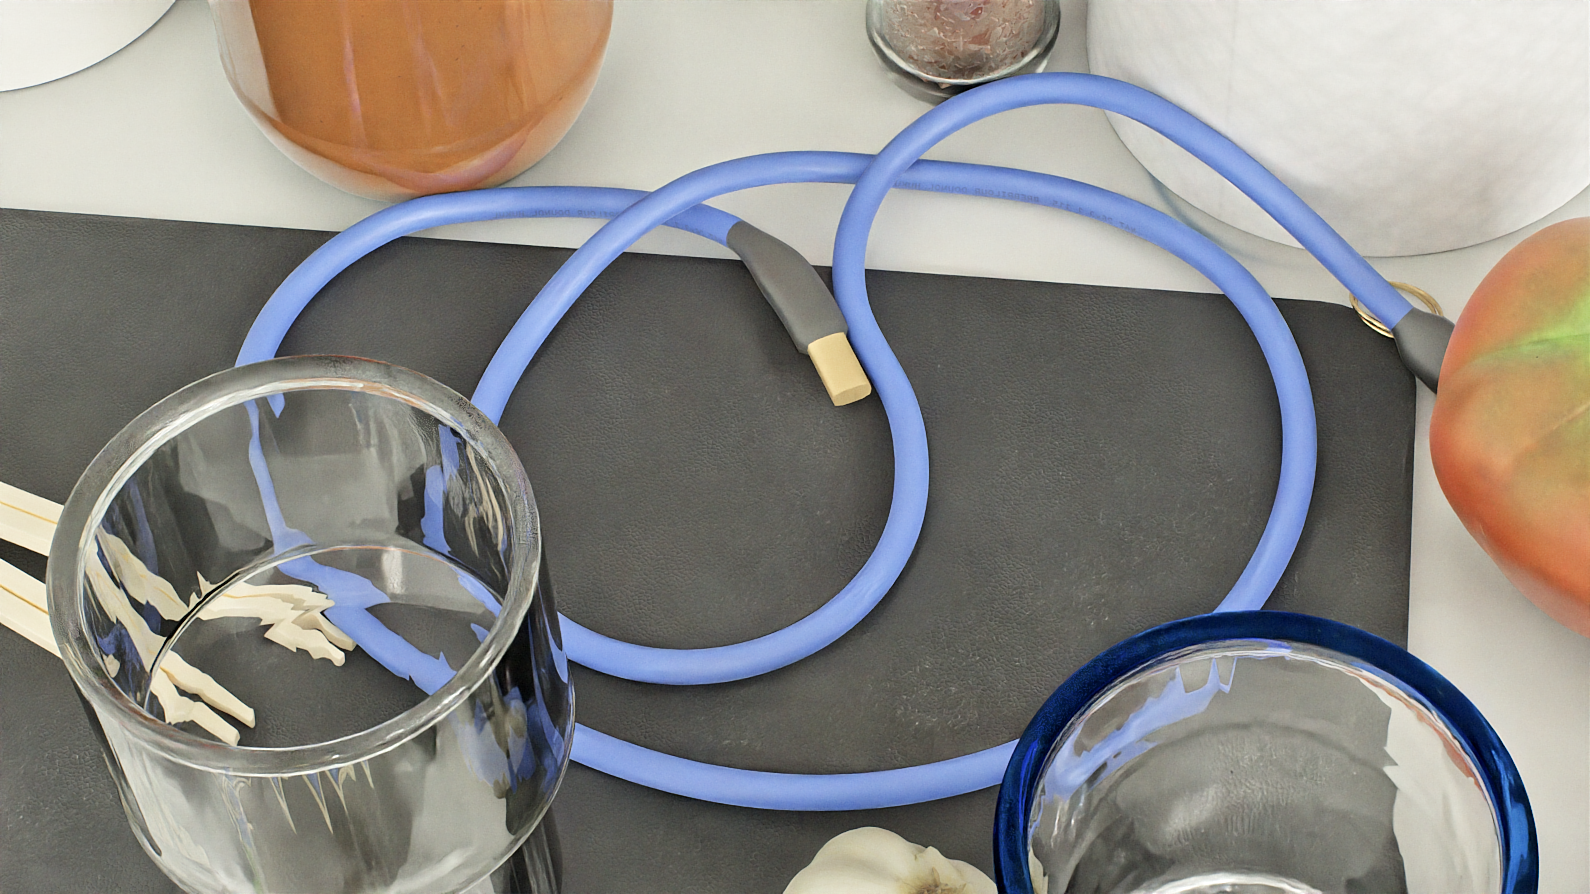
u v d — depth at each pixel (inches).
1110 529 27.42
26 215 29.87
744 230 28.89
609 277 29.15
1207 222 29.40
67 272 29.48
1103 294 28.78
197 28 31.29
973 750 26.32
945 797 26.00
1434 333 27.86
